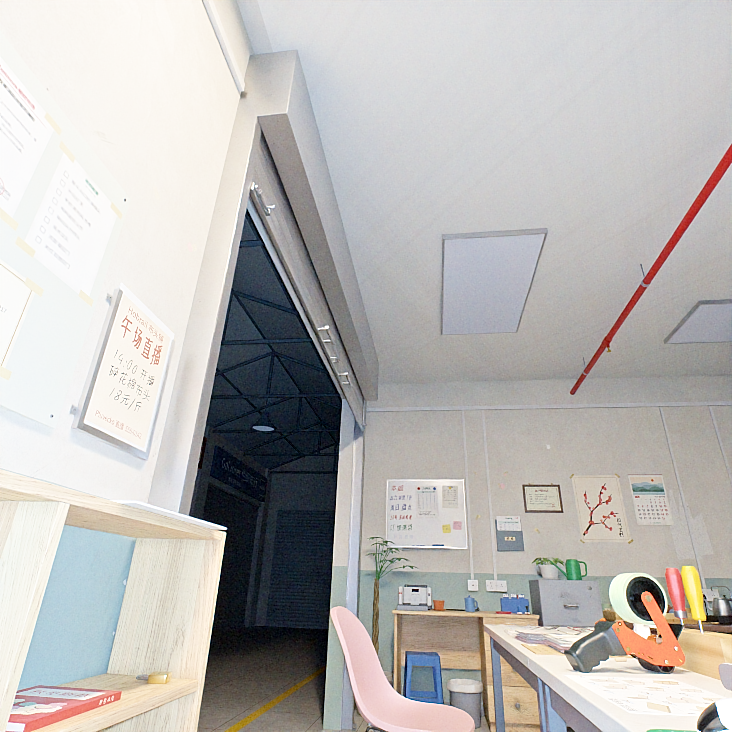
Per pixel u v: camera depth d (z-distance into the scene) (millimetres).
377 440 4807
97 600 962
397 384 5046
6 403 759
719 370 4532
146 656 970
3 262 760
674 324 3797
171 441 1202
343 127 2266
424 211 2754
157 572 1041
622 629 910
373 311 3763
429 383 5003
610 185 2533
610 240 2926
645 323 3798
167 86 1283
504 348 4261
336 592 3603
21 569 571
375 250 3086
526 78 2020
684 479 4265
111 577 1006
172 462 1177
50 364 851
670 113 2141
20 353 788
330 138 2324
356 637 1980
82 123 958
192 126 1418
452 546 4271
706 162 2375
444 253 3035
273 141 1823
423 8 1787
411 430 4806
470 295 3458
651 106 2114
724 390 4562
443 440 4717
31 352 810
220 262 1440
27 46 826
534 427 4653
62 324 882
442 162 2435
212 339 1325
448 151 2372
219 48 1620
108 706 712
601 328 3891
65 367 886
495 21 1819
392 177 2534
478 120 2210
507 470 4509
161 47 1257
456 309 3635
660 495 4225
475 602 4064
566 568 3750
